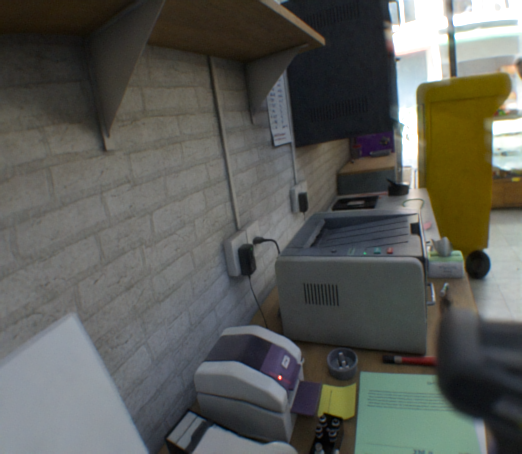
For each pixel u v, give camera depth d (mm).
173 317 629
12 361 259
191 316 682
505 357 120
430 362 602
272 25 622
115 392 330
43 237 391
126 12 392
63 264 418
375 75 1117
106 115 470
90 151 460
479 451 419
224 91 822
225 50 728
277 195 1150
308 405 535
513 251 2505
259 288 997
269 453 328
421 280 591
